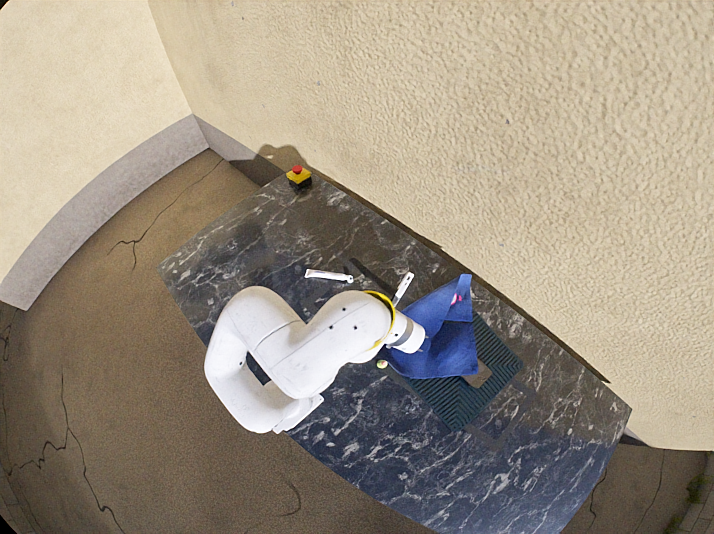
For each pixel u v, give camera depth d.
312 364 0.238
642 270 0.358
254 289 0.291
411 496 0.441
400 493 0.446
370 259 0.779
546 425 0.528
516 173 0.471
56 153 0.928
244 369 0.375
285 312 0.283
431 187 0.696
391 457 0.501
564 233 0.479
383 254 0.789
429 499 0.435
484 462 0.486
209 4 0.517
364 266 0.766
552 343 0.657
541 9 0.180
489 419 0.550
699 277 0.238
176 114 1.686
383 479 0.468
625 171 0.283
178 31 0.799
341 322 0.247
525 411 0.555
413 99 0.500
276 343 0.250
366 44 0.435
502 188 0.528
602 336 0.560
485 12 0.240
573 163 0.357
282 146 1.127
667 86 0.132
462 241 0.776
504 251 0.670
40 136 0.715
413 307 0.689
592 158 0.320
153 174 1.923
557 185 0.416
